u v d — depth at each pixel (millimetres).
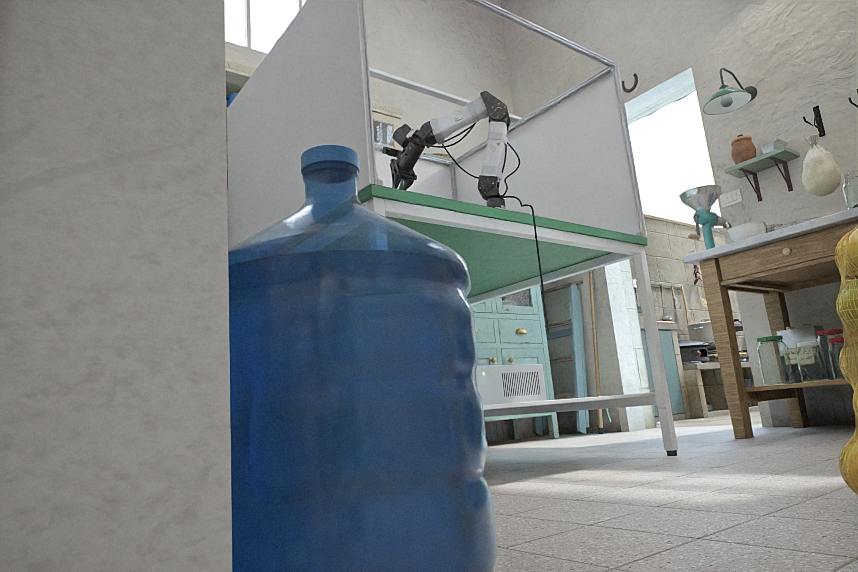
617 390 3980
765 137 3292
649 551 840
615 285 4149
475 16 4941
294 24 2009
